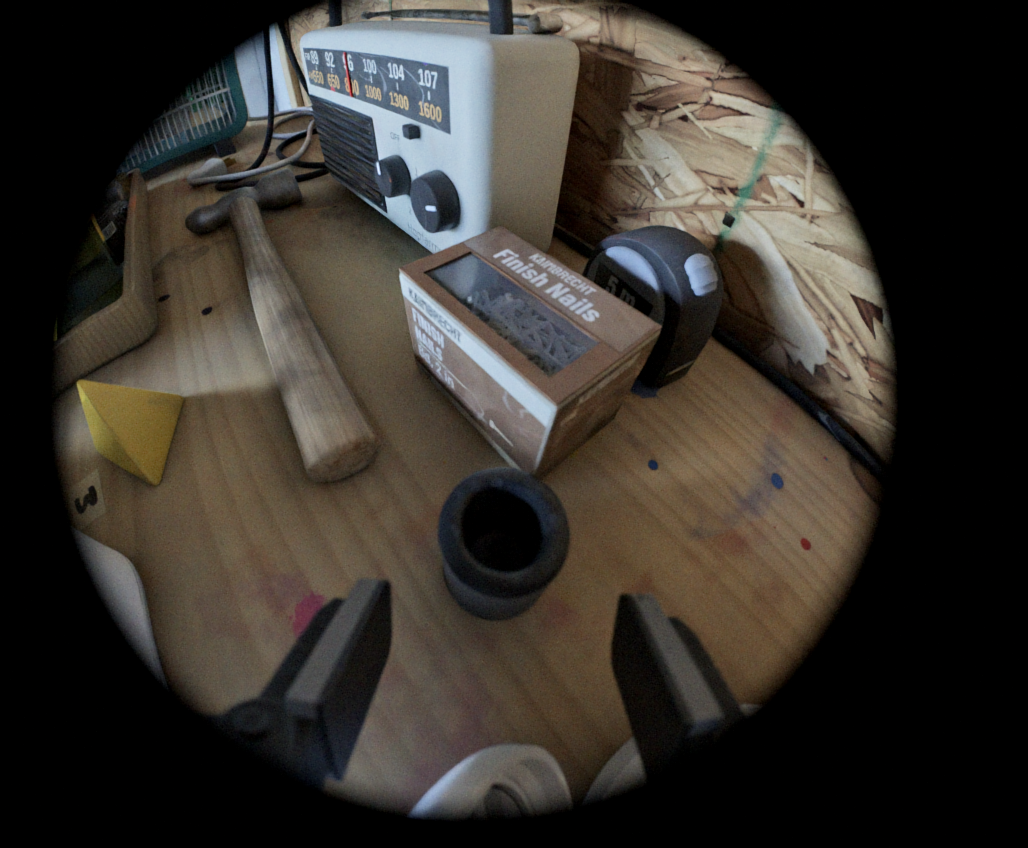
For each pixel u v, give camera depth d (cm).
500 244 16.4
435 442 17.4
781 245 17.0
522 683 11.7
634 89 19.1
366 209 31.3
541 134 17.7
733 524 14.9
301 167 38.1
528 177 19.2
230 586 13.4
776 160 15.1
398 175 21.4
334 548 14.5
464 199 18.9
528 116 16.5
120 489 15.6
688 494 15.8
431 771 10.1
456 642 12.5
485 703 11.4
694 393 19.2
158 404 17.1
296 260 26.7
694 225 20.6
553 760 8.0
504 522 13.2
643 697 6.3
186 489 15.8
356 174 27.5
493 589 9.1
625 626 7.7
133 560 13.7
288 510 15.4
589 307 13.8
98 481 15.8
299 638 6.8
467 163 17.3
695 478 16.2
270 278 21.4
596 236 27.3
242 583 13.5
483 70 13.9
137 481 15.9
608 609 13.1
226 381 19.7
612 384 13.5
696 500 15.6
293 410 15.9
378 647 7.8
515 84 14.9
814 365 18.2
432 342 16.5
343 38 19.7
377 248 27.4
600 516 15.3
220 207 28.8
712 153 17.6
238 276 25.7
